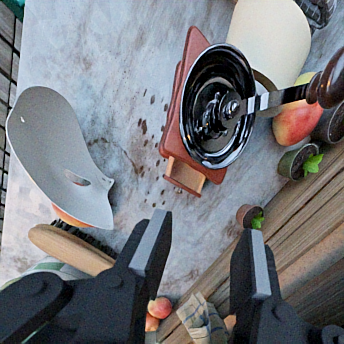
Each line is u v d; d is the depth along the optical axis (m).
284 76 0.194
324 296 0.232
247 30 0.176
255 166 0.345
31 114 0.201
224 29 0.223
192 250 0.454
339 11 0.233
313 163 0.304
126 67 0.227
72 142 0.254
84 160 0.273
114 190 0.321
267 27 0.170
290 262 0.301
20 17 0.475
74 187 0.259
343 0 0.227
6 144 0.766
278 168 0.352
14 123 0.180
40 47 0.203
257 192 0.383
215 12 0.213
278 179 0.373
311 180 0.327
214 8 0.211
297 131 0.266
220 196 0.371
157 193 0.341
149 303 0.521
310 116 0.251
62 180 0.245
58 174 0.240
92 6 0.193
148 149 0.290
